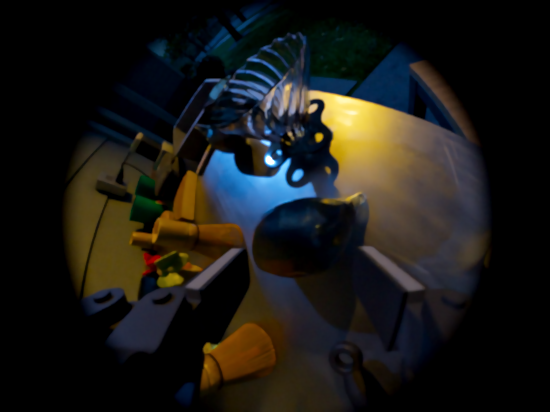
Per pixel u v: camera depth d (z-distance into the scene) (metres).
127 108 2.717
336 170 0.157
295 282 0.152
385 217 0.119
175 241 0.152
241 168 0.262
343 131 0.162
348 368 0.081
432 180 0.102
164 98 3.067
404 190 0.114
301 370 0.122
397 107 0.891
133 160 0.735
